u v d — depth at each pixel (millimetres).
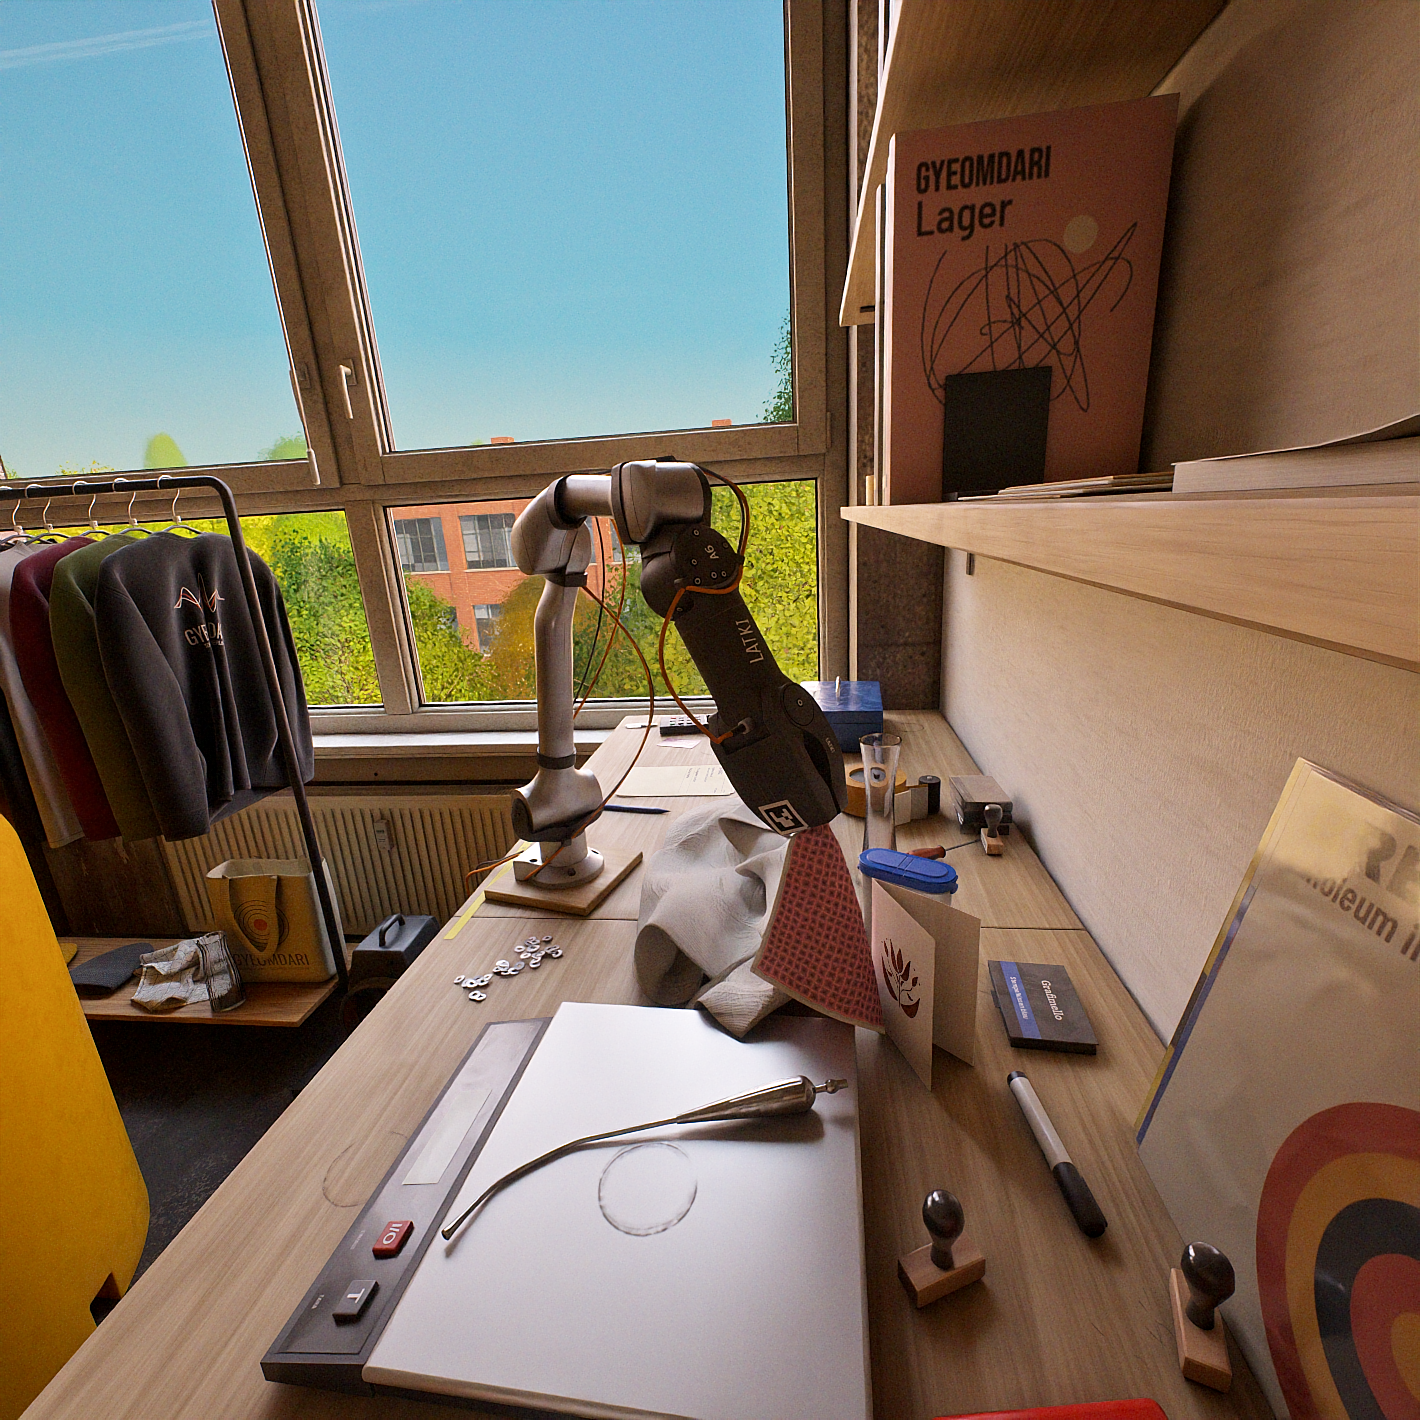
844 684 1597
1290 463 174
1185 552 137
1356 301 407
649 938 724
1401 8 377
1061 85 607
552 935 850
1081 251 596
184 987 1965
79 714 1542
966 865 953
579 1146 509
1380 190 390
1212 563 128
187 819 1633
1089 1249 464
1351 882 391
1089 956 753
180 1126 1736
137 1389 422
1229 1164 438
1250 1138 426
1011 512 251
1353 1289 348
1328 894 404
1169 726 623
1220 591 126
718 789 1262
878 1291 446
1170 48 567
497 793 2130
